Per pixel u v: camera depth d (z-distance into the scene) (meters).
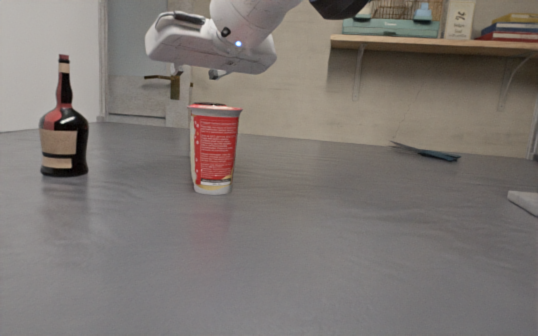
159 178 0.544
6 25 0.843
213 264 0.291
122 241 0.322
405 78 1.628
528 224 0.448
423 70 1.610
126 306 0.229
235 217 0.402
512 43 1.306
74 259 0.284
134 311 0.225
